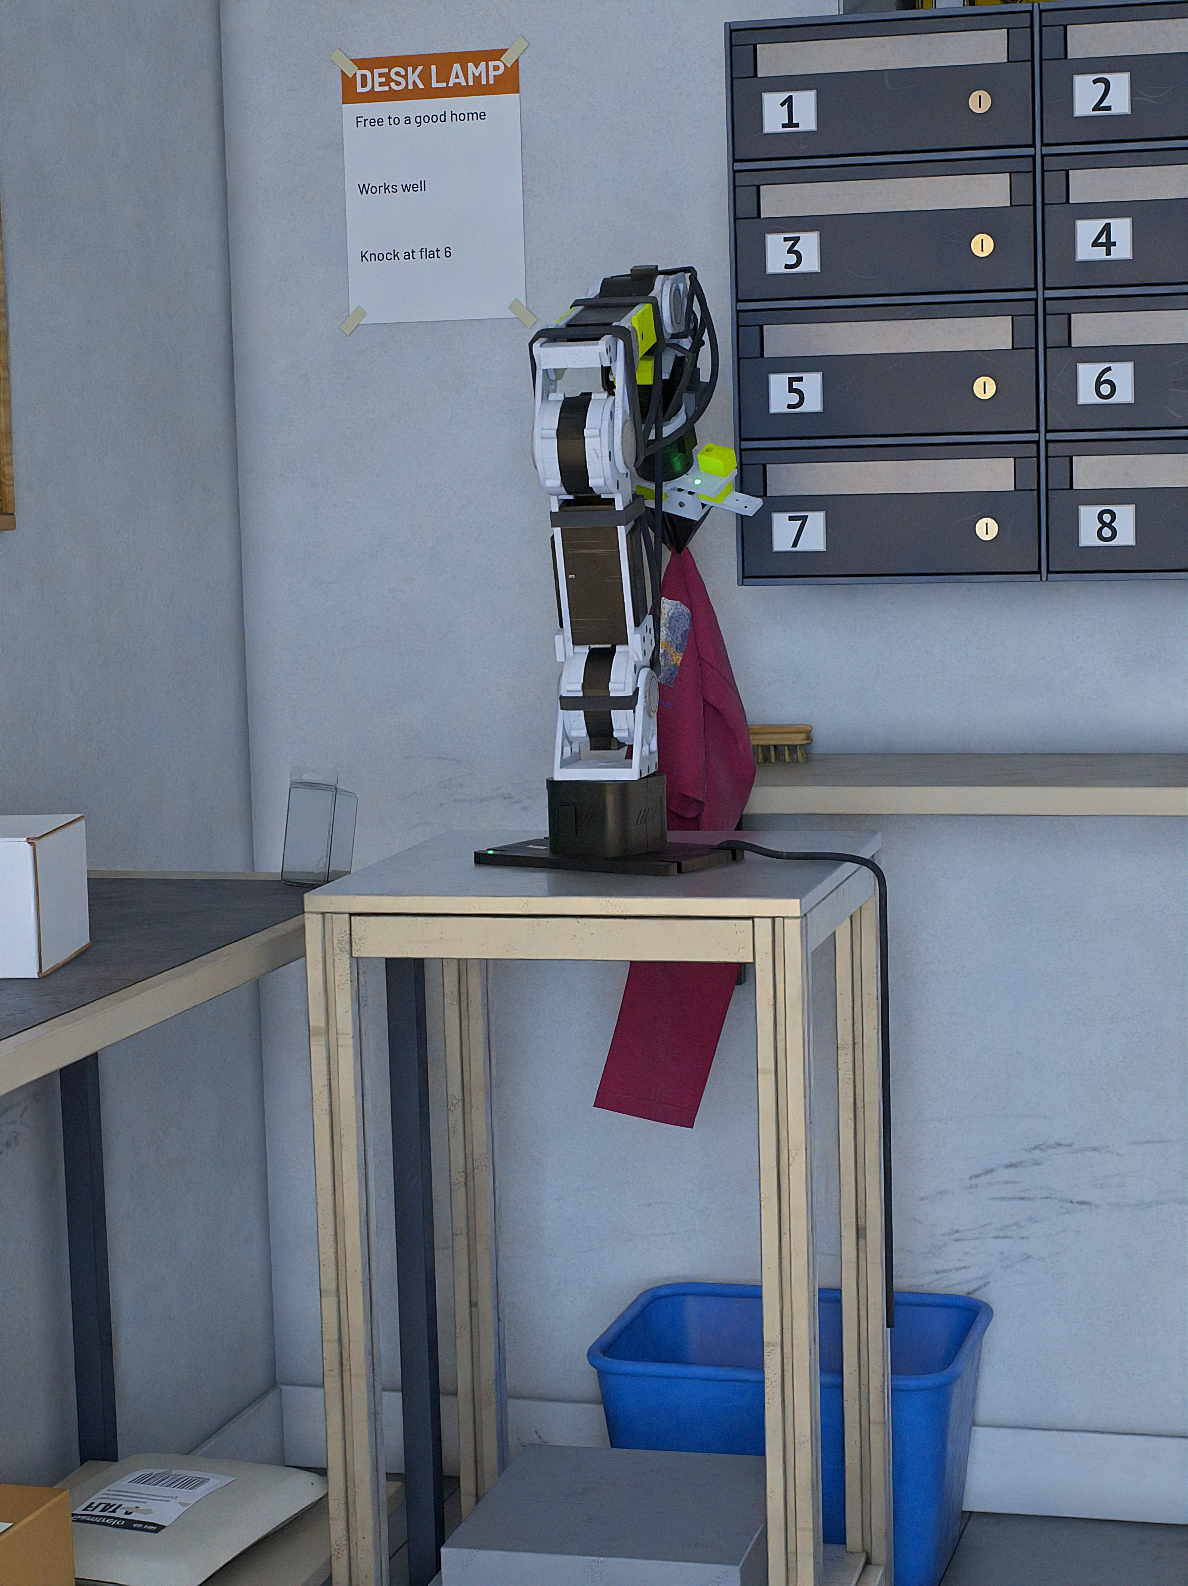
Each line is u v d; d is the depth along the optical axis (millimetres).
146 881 2926
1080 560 2978
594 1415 3534
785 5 3291
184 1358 3387
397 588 3490
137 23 3249
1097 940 3321
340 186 3451
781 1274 2489
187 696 3389
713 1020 3078
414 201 3429
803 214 3017
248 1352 3567
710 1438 3147
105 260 3176
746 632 3386
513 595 3454
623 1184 3503
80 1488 2851
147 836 3287
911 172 2977
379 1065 3567
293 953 2615
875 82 2976
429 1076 3552
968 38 2953
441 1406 3585
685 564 2976
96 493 3159
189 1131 3399
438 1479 2993
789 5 3290
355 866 3545
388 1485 2976
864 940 2824
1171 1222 3336
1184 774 3063
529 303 3408
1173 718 3271
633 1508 2744
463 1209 2951
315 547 3511
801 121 2998
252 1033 3576
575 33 3357
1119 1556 3274
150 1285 3298
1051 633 3295
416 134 3419
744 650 3389
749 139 3016
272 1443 3608
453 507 3461
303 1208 3615
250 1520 2792
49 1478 3060
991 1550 3304
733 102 3017
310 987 2552
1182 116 2901
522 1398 3564
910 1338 3374
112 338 3194
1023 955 3346
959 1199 3398
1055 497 2977
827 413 3028
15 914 2382
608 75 3353
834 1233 3442
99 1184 3057
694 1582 2605
